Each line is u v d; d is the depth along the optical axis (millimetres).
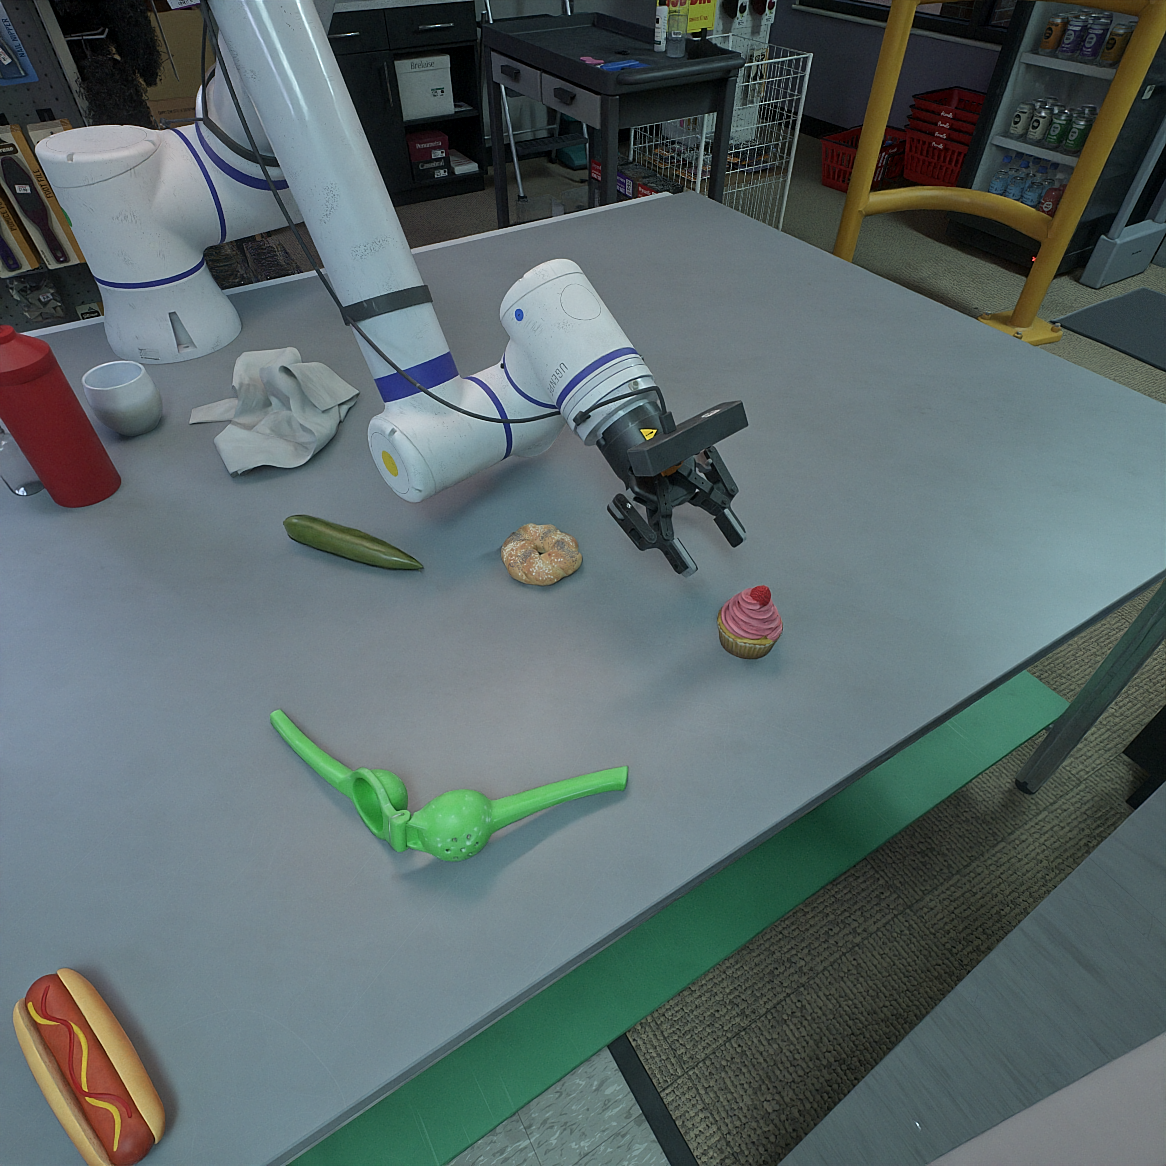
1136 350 2829
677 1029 1238
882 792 1283
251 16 649
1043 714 1397
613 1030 1030
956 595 831
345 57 3390
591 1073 1195
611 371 737
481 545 890
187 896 597
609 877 607
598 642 783
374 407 1104
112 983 553
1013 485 970
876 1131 516
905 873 1423
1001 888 1404
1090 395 1123
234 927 580
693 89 2451
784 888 1167
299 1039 527
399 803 609
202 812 648
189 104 3194
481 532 907
